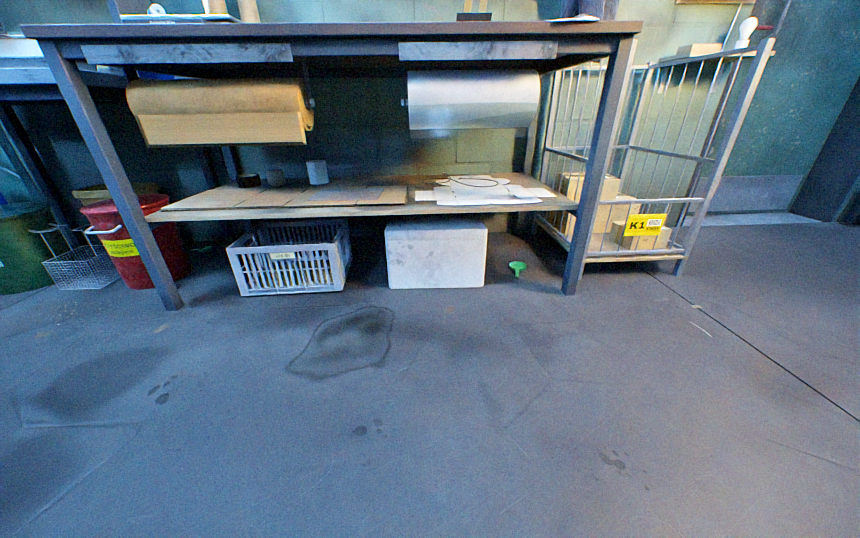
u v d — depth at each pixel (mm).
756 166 1916
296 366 891
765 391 789
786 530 532
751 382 815
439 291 1245
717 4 1385
